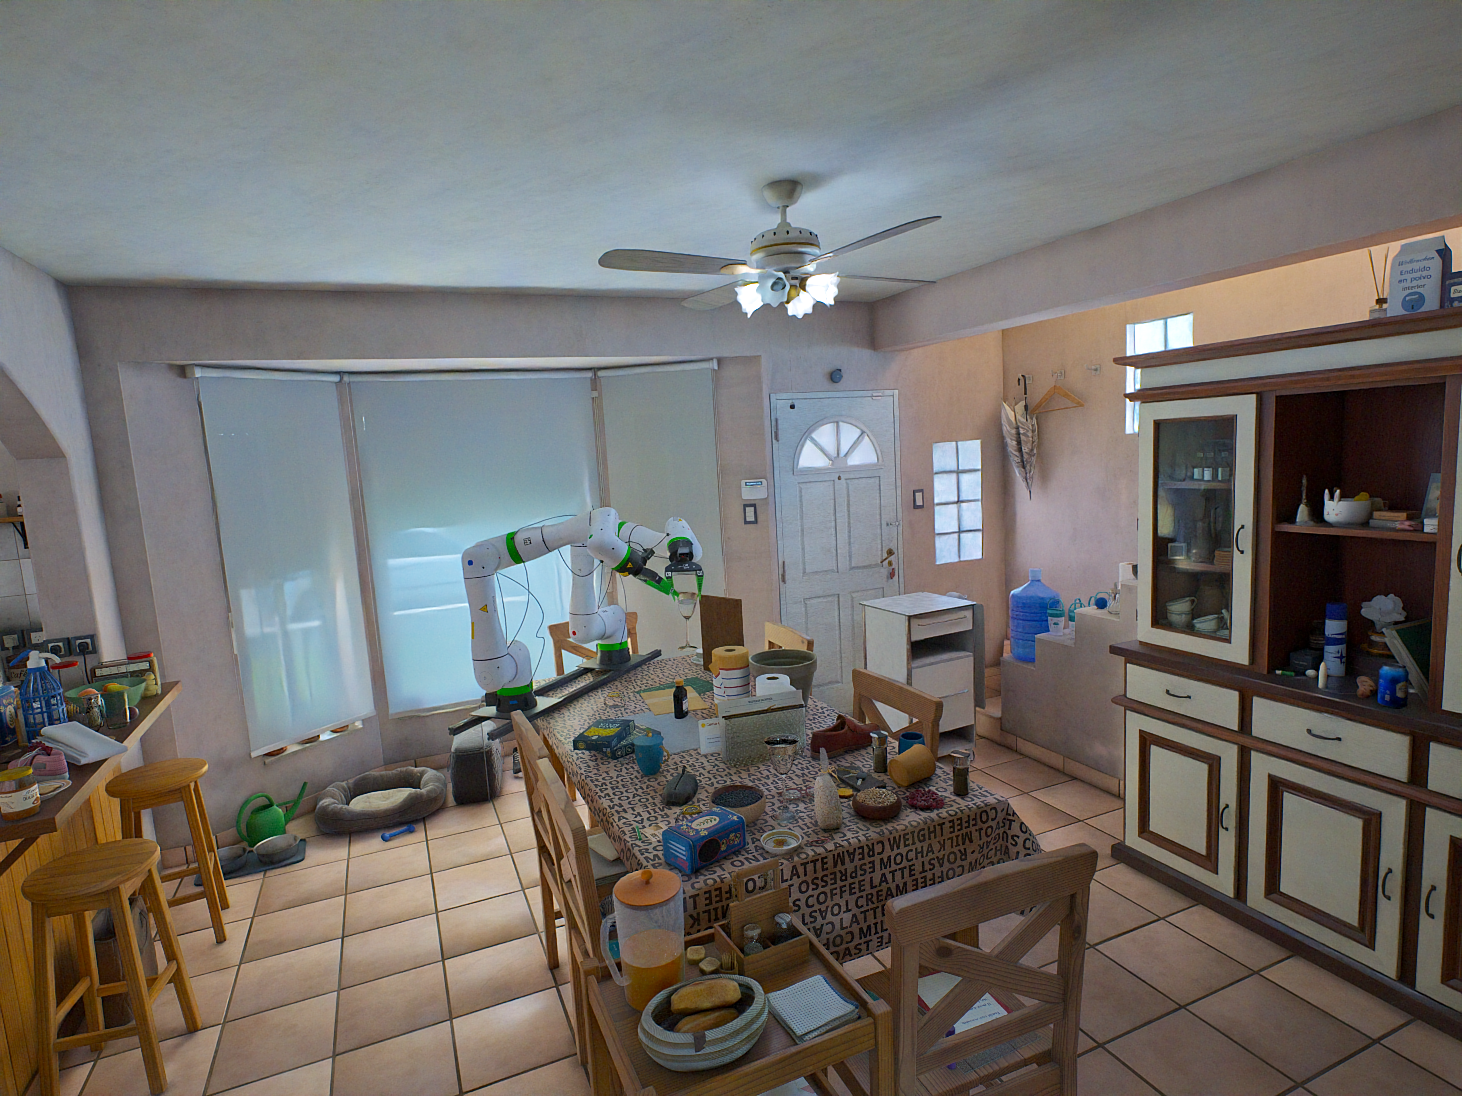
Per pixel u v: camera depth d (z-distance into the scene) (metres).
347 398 4.292
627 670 3.604
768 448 4.673
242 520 3.823
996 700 4.809
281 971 2.855
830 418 4.810
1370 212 2.443
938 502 5.210
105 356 3.394
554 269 3.543
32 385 2.863
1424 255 2.331
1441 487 2.193
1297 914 2.627
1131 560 4.536
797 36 1.639
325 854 3.708
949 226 3.204
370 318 3.780
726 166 2.372
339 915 3.193
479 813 4.045
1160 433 3.047
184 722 3.662
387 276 3.492
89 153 2.013
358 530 4.376
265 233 2.766
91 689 2.853
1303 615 2.773
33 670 2.509
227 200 2.414
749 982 1.429
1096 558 4.758
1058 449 4.936
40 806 2.113
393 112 1.881
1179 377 2.861
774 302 2.522
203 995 2.748
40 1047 2.231
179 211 2.488
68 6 1.391
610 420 4.790
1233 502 2.708
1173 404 2.874
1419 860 2.308
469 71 1.706
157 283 3.378
